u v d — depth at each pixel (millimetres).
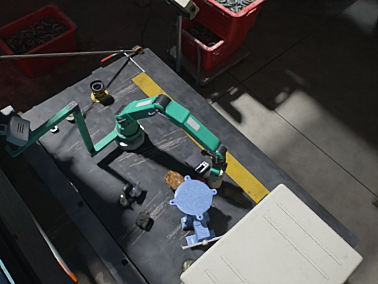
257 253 1321
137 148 1974
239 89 3181
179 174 1877
